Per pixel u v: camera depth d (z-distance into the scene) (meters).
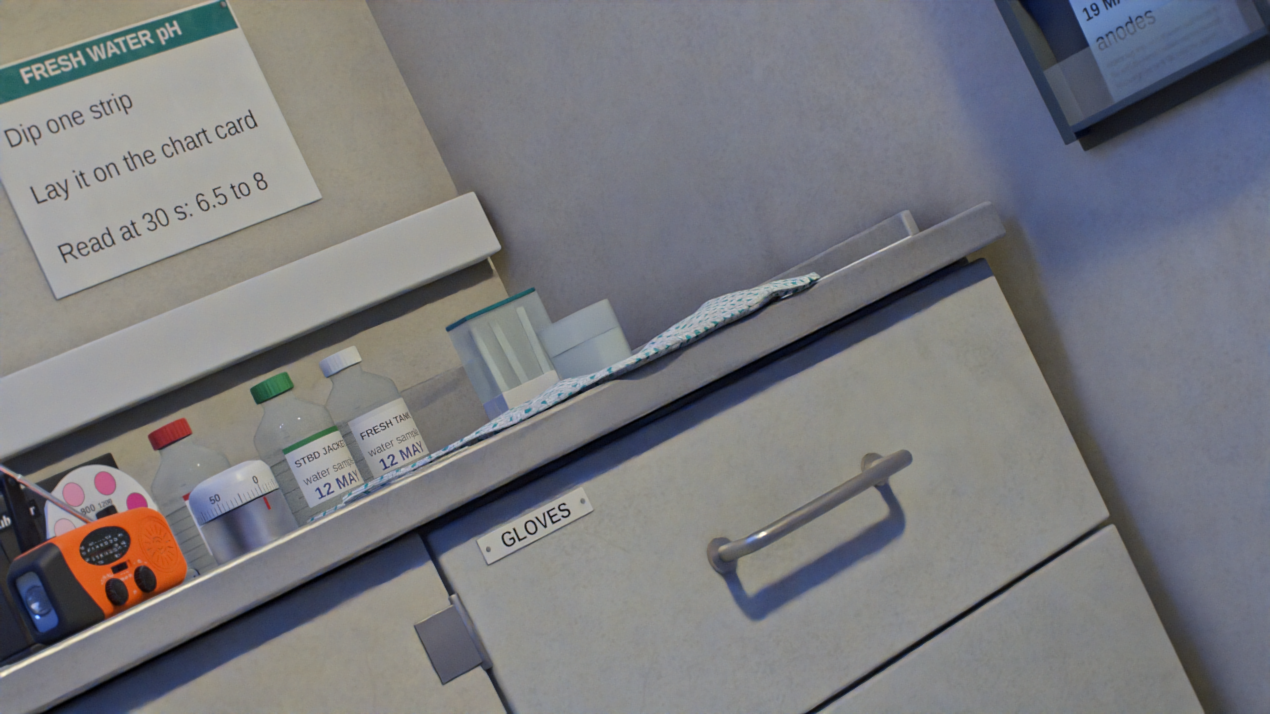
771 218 2.143
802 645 1.740
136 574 1.514
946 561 1.840
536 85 2.293
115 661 1.417
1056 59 1.873
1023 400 1.935
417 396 2.305
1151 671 1.930
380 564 1.566
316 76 2.364
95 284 2.164
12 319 2.111
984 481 1.886
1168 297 1.883
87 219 2.176
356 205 2.348
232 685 1.483
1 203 2.136
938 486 1.857
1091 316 1.940
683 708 1.666
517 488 1.645
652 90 2.192
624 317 2.313
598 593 1.654
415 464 1.710
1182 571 1.959
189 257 2.229
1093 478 1.991
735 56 2.110
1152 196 1.863
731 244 2.187
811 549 1.769
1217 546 1.927
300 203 2.309
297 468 2.002
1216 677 1.969
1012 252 1.974
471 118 2.370
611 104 2.233
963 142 1.972
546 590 1.631
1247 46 1.754
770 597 1.736
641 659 1.658
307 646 1.519
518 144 2.336
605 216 2.286
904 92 1.996
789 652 1.731
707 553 1.715
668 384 1.706
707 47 2.129
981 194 1.976
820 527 1.780
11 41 2.187
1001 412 1.917
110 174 2.202
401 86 2.418
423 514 1.564
